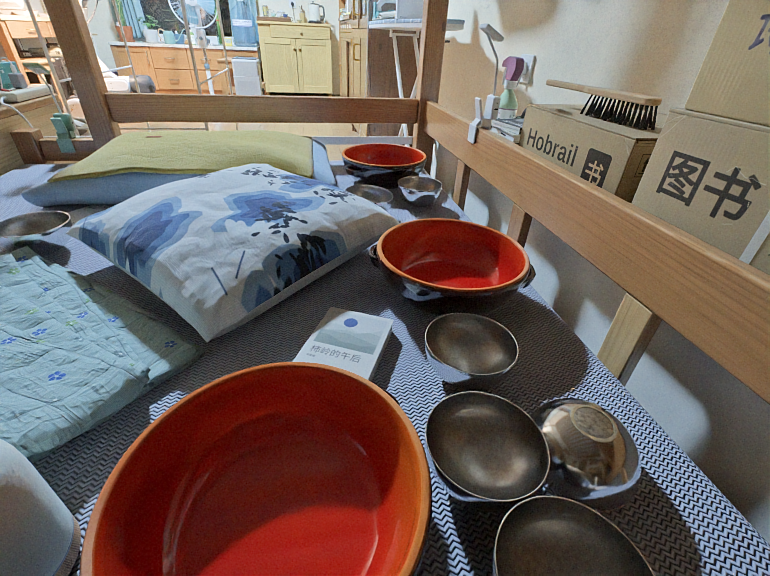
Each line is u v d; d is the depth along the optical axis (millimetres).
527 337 600
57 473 390
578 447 380
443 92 2148
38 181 1086
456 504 381
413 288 573
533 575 324
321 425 422
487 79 1633
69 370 451
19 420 370
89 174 894
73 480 385
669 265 474
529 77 1322
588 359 565
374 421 395
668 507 387
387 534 332
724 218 475
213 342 562
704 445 521
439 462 395
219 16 2454
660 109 853
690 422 539
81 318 565
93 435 428
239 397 404
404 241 742
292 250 605
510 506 334
